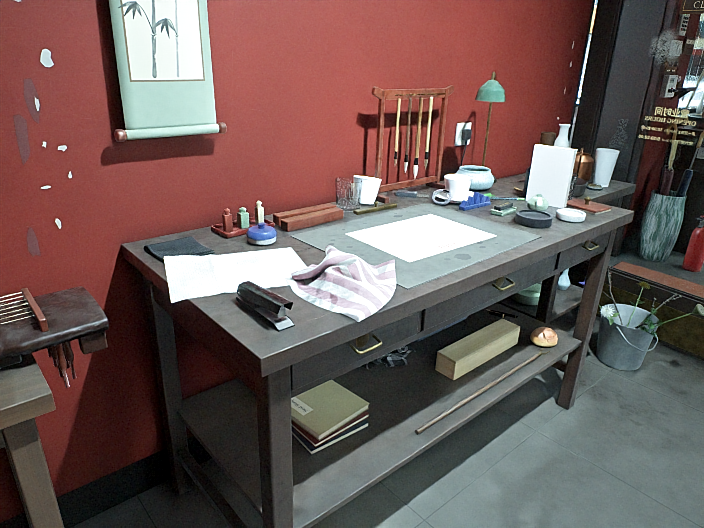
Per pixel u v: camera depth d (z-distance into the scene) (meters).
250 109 1.359
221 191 1.379
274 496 0.967
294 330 0.880
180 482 1.493
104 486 1.424
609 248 1.693
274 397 0.885
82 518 1.409
